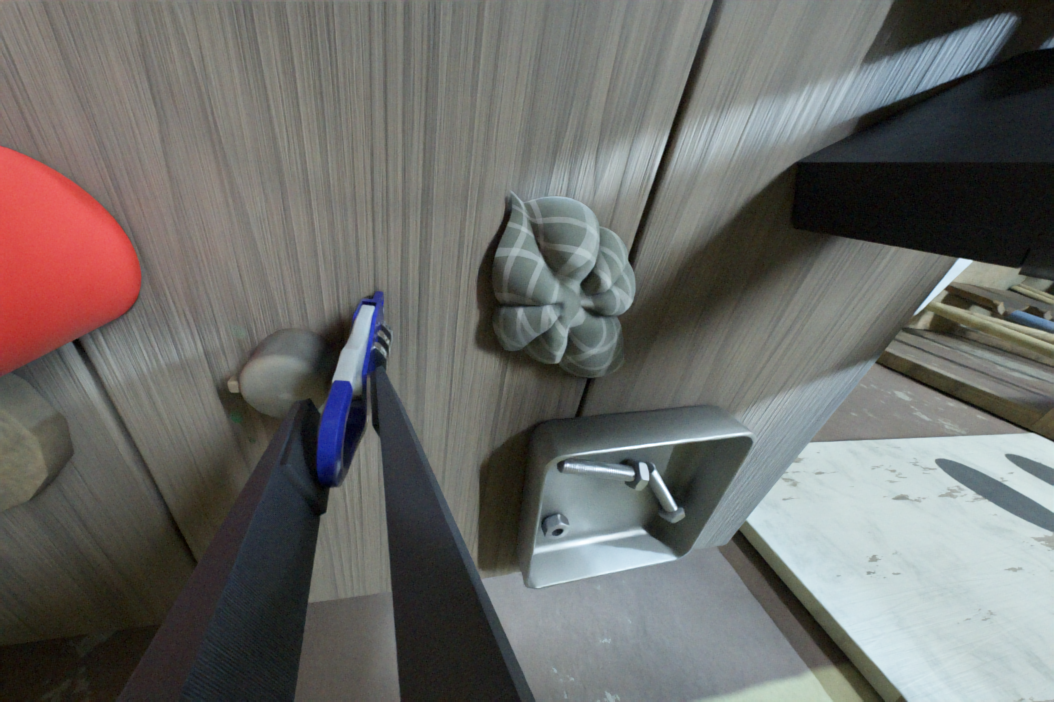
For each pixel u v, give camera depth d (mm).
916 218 111
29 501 147
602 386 183
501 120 111
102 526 162
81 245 91
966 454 573
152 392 133
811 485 437
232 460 158
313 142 104
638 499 244
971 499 466
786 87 124
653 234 143
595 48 106
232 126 98
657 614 290
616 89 113
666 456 224
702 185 137
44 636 193
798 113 130
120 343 122
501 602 278
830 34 118
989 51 133
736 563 345
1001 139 97
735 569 339
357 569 222
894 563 351
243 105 96
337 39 93
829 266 172
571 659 252
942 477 502
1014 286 1543
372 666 231
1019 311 1161
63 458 134
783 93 125
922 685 256
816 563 335
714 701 244
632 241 143
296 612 53
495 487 208
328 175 109
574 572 235
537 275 125
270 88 96
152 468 151
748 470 261
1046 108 100
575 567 238
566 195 128
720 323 177
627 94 115
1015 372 1168
